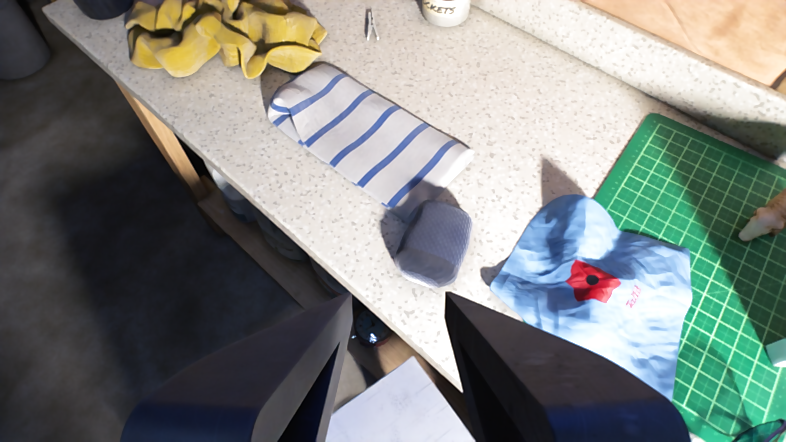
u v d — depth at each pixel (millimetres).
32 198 1748
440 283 598
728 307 595
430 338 582
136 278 1571
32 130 1927
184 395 75
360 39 883
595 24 779
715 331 579
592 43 804
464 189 699
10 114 1976
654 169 710
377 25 904
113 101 2007
